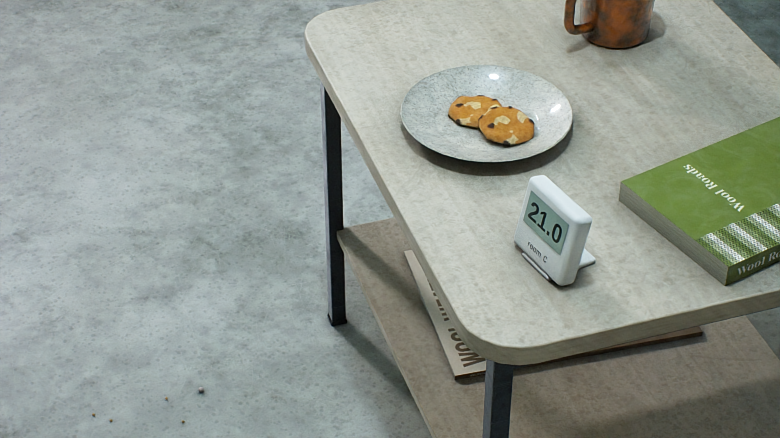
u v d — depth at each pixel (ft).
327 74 4.979
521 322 4.013
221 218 6.607
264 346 5.959
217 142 7.062
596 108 4.813
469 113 4.731
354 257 5.635
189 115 7.241
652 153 4.618
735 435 4.910
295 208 6.661
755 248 4.145
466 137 4.661
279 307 6.142
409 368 5.164
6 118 7.227
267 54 7.673
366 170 6.883
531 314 4.038
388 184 4.499
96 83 7.466
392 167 4.566
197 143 7.057
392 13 5.288
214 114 7.247
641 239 4.288
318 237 6.499
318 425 5.618
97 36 7.818
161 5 8.067
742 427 4.938
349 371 5.845
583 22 5.113
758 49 5.090
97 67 7.582
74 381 5.808
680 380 5.112
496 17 5.263
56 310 6.133
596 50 5.089
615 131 4.712
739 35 5.162
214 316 6.100
